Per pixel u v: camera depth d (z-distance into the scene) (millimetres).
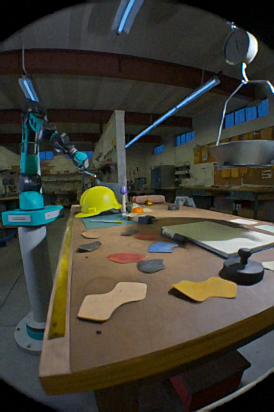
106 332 223
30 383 835
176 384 535
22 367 939
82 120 4680
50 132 873
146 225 802
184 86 2994
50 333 219
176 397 781
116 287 326
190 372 499
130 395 254
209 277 348
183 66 2854
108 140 3572
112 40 2219
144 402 583
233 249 445
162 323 236
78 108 4518
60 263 438
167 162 7367
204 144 5162
